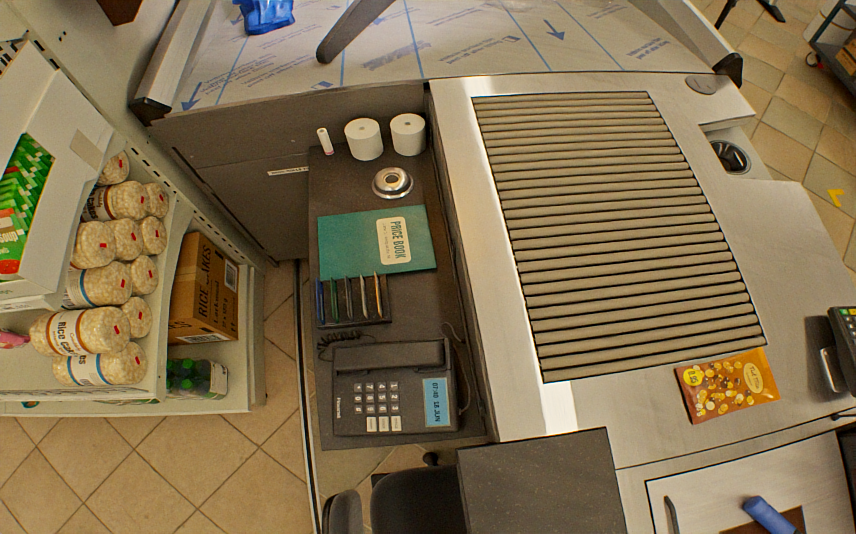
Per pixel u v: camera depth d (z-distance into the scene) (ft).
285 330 5.104
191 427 4.592
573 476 1.751
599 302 2.111
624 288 2.139
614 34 3.221
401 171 2.987
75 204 2.119
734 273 2.173
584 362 1.996
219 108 2.749
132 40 2.842
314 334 2.599
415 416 2.270
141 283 2.872
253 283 4.979
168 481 4.312
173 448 4.478
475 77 2.782
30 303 1.930
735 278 2.166
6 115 1.606
